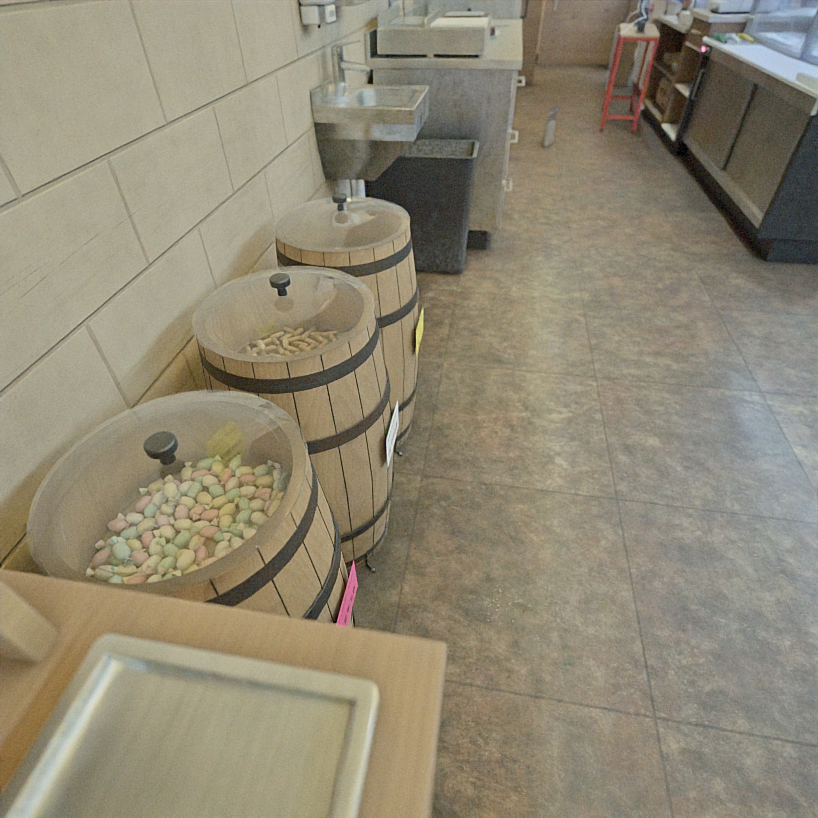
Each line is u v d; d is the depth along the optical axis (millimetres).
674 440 1735
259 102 1370
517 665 1200
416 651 355
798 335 2184
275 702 329
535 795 1015
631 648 1224
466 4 3606
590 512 1520
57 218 772
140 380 1001
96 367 882
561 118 5036
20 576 404
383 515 1329
